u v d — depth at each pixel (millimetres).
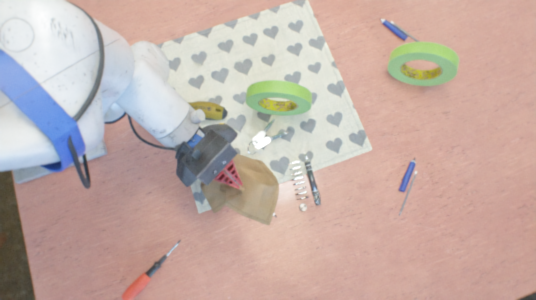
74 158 292
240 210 681
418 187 701
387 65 761
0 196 1437
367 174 706
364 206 691
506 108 740
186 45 768
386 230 681
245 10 790
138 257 666
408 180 692
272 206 678
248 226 681
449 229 682
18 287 1357
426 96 745
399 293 655
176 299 649
